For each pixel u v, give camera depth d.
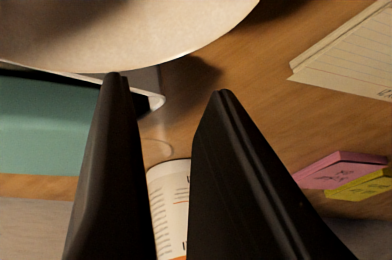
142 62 0.197
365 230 0.855
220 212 0.077
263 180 0.069
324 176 0.530
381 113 0.424
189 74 0.311
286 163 0.498
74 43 0.194
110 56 0.196
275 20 0.275
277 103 0.370
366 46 0.296
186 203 0.419
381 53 0.307
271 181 0.069
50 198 0.470
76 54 0.193
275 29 0.283
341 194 0.614
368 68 0.322
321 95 0.371
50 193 0.458
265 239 0.066
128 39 0.198
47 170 0.268
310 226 0.064
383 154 0.529
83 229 0.053
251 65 0.314
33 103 0.223
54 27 0.191
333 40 0.294
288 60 0.317
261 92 0.350
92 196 0.057
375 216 0.831
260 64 0.315
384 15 0.269
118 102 0.071
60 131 0.230
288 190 0.068
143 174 0.062
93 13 0.198
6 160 0.248
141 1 0.200
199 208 0.084
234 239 0.073
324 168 0.506
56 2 0.193
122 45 0.198
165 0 0.198
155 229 0.427
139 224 0.055
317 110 0.394
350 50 0.297
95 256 0.050
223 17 0.185
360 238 0.835
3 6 0.178
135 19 0.200
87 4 0.198
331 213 0.745
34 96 0.224
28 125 0.220
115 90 0.073
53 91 0.231
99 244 0.052
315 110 0.394
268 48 0.300
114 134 0.066
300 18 0.277
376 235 0.873
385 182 0.595
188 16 0.194
